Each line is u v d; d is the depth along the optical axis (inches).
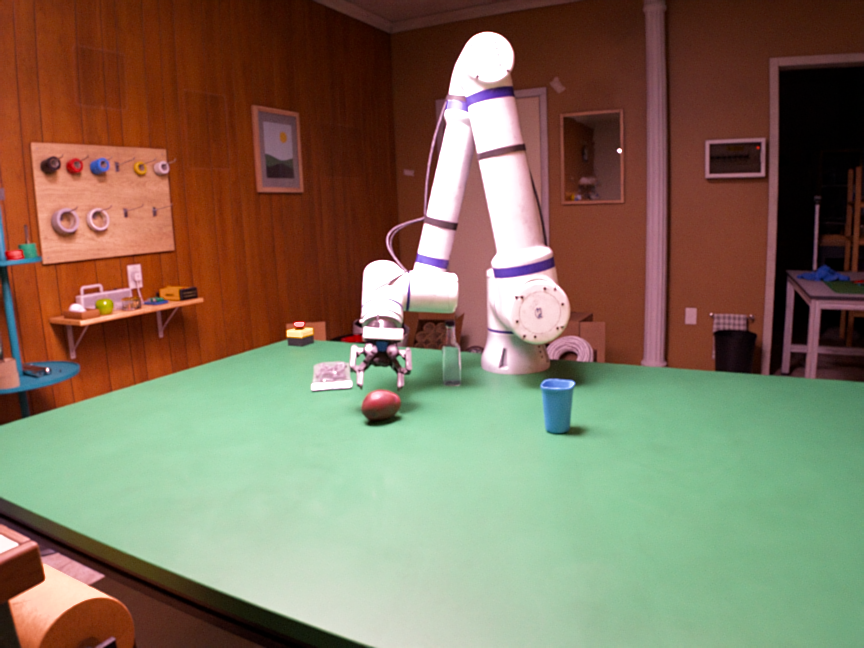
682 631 24.67
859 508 33.43
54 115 98.94
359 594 28.60
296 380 67.63
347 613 27.16
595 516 35.13
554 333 59.11
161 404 60.09
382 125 192.32
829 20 137.81
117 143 110.57
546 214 180.22
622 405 54.82
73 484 41.38
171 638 53.99
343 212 176.44
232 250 138.87
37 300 98.70
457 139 61.98
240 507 37.85
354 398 60.25
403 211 202.53
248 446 48.26
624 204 169.93
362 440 48.90
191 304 129.06
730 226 158.09
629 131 165.67
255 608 27.95
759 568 28.66
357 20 176.87
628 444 45.70
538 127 177.21
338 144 172.45
